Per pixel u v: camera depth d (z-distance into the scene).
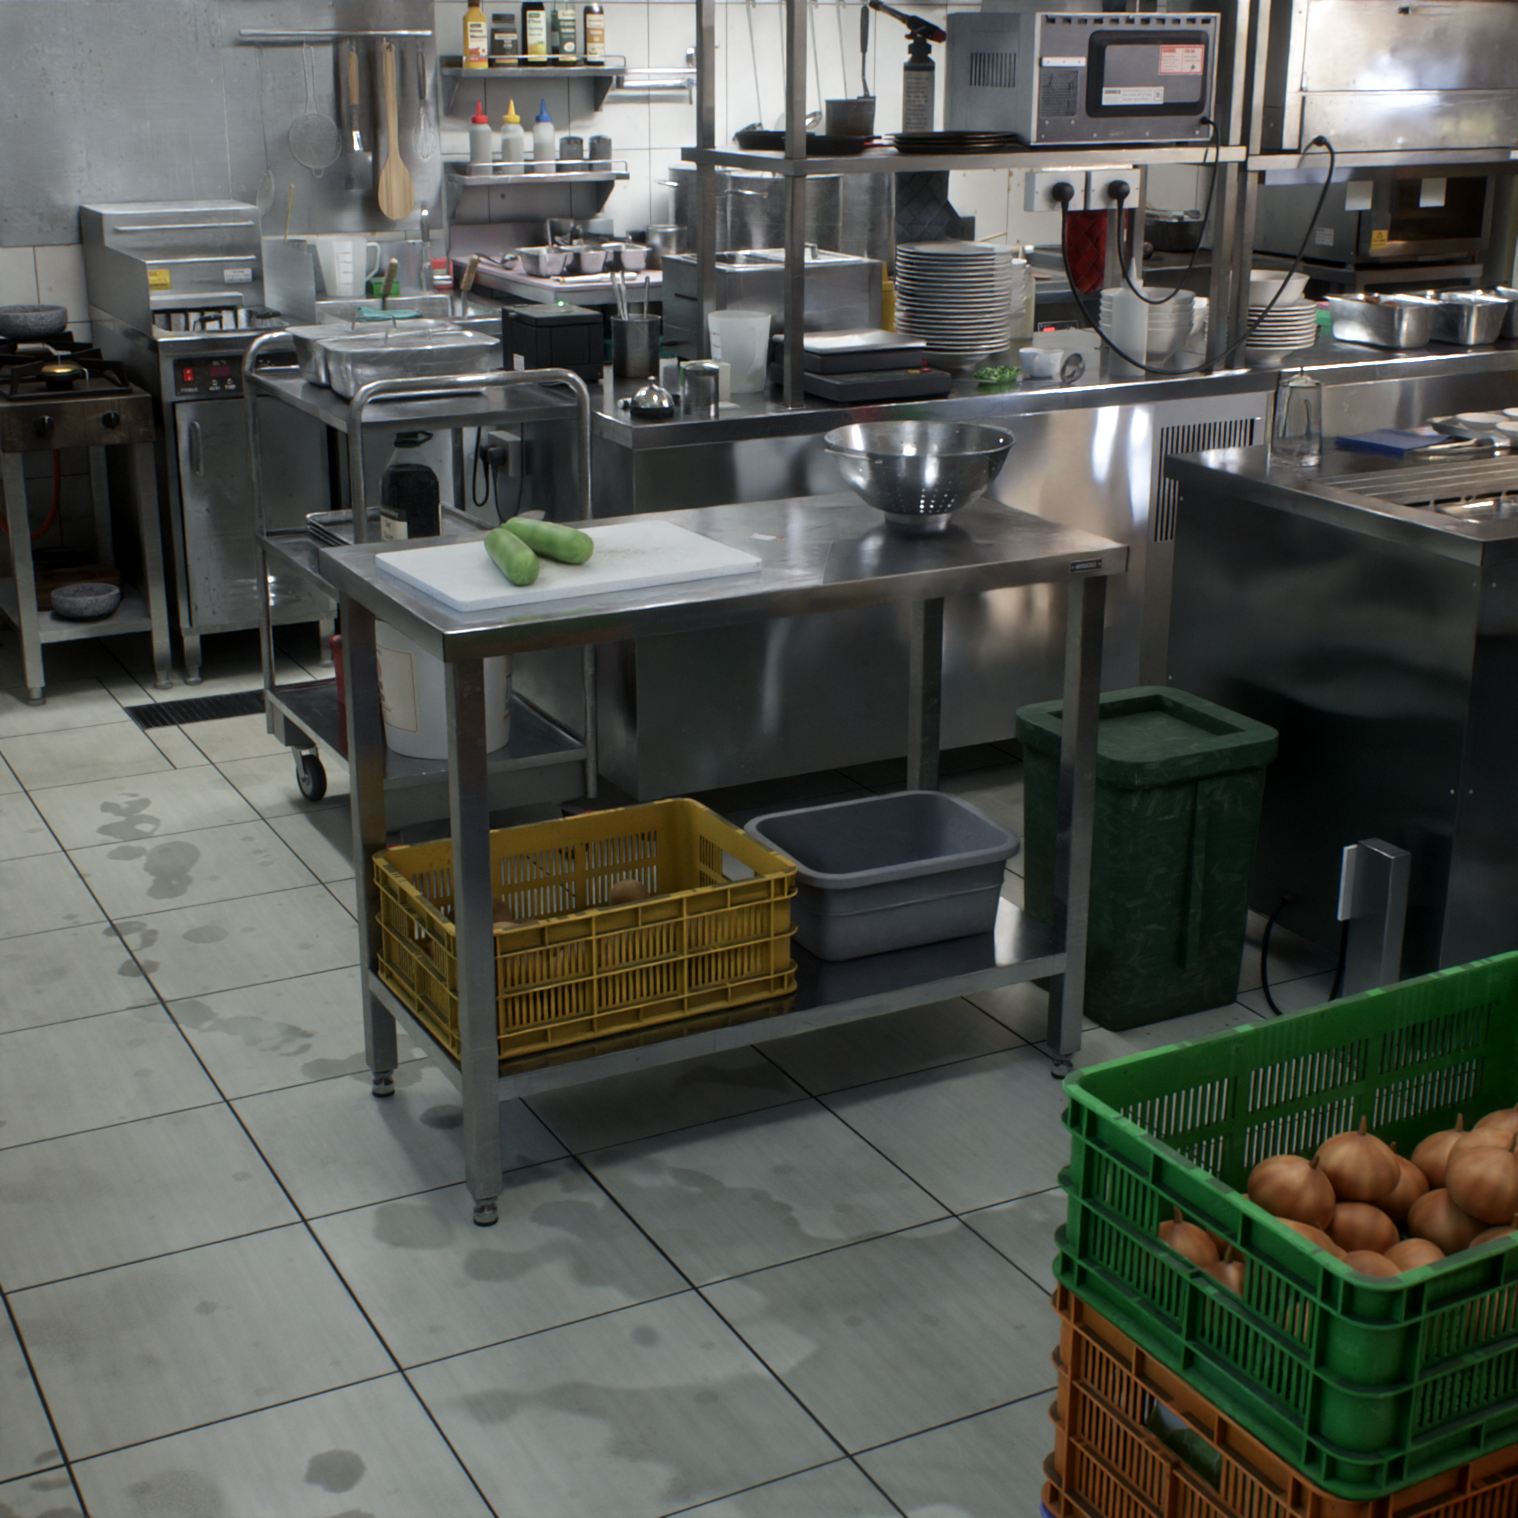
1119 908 3.548
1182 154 4.543
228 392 5.305
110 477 5.894
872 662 4.505
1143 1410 2.125
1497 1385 1.748
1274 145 4.683
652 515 3.378
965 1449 2.573
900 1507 2.473
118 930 4.017
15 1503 2.474
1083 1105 1.928
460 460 4.705
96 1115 3.343
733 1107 3.375
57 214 5.726
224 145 5.873
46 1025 3.642
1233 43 4.544
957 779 4.825
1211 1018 3.681
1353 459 3.825
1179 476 3.837
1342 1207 1.964
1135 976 3.602
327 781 4.798
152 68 5.735
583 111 6.313
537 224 6.312
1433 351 5.061
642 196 6.469
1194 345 5.139
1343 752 3.579
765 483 4.272
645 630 2.867
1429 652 3.377
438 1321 2.821
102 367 5.236
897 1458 2.556
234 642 5.852
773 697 4.417
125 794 4.713
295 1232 3.025
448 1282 2.907
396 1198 3.115
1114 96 4.456
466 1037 2.950
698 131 4.465
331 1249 2.983
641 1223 3.050
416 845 3.274
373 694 3.202
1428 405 5.017
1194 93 4.545
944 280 4.672
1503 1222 1.962
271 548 4.451
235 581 5.421
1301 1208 1.923
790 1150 3.248
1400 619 3.422
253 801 4.674
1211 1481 1.933
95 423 5.178
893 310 4.994
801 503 3.465
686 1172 3.185
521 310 4.594
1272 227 7.128
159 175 5.817
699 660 4.314
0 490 5.855
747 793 4.734
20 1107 3.366
